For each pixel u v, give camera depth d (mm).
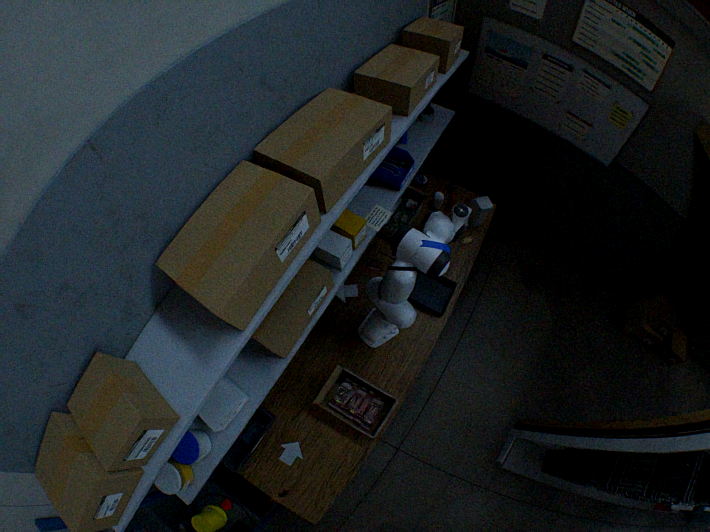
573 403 1878
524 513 1494
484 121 1936
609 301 2243
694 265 1255
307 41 591
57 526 271
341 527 1623
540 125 1641
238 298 500
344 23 654
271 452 1237
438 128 1344
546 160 1840
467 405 2011
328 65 715
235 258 509
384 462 1865
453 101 1955
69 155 286
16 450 228
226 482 1709
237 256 511
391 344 1460
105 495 308
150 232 500
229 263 505
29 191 241
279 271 600
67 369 387
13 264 238
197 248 524
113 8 211
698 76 468
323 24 595
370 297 1215
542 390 1981
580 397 1889
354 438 1260
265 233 528
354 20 678
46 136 234
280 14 473
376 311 1325
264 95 588
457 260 1644
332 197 664
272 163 636
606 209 1737
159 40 316
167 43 332
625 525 1040
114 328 493
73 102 250
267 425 1198
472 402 2018
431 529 1559
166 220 526
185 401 506
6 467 180
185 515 1241
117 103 320
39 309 305
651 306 1805
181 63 371
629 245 1769
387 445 1926
